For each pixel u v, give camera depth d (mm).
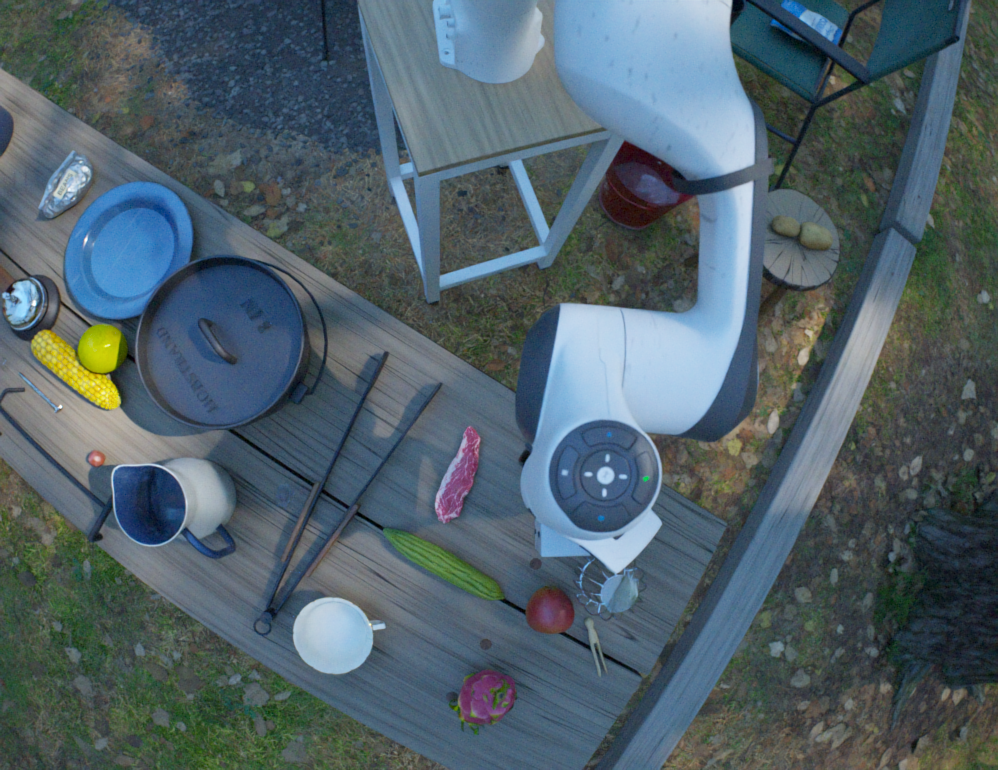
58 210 746
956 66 1955
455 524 778
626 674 776
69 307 779
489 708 666
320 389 781
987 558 1419
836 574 1647
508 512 790
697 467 1638
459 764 729
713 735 1529
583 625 779
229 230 795
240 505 745
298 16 1689
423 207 957
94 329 687
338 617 732
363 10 860
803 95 1395
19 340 729
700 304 404
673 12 265
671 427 400
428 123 843
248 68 1645
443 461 789
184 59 1620
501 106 862
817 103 1371
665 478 1622
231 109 1619
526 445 493
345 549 755
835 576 1646
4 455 702
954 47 1977
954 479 1732
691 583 807
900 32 1226
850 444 1714
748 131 311
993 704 1664
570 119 874
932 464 1750
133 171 788
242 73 1640
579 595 732
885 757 1581
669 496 821
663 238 1729
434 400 799
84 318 749
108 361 694
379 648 741
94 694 1320
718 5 273
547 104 873
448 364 808
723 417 385
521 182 1546
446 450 791
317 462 767
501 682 674
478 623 763
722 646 1486
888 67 1129
